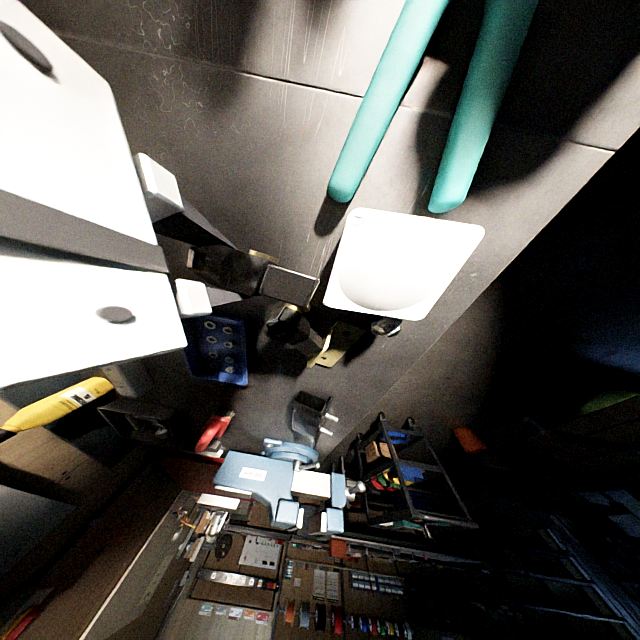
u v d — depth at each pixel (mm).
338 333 237
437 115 121
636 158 662
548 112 116
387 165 139
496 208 147
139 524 803
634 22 96
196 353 288
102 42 118
